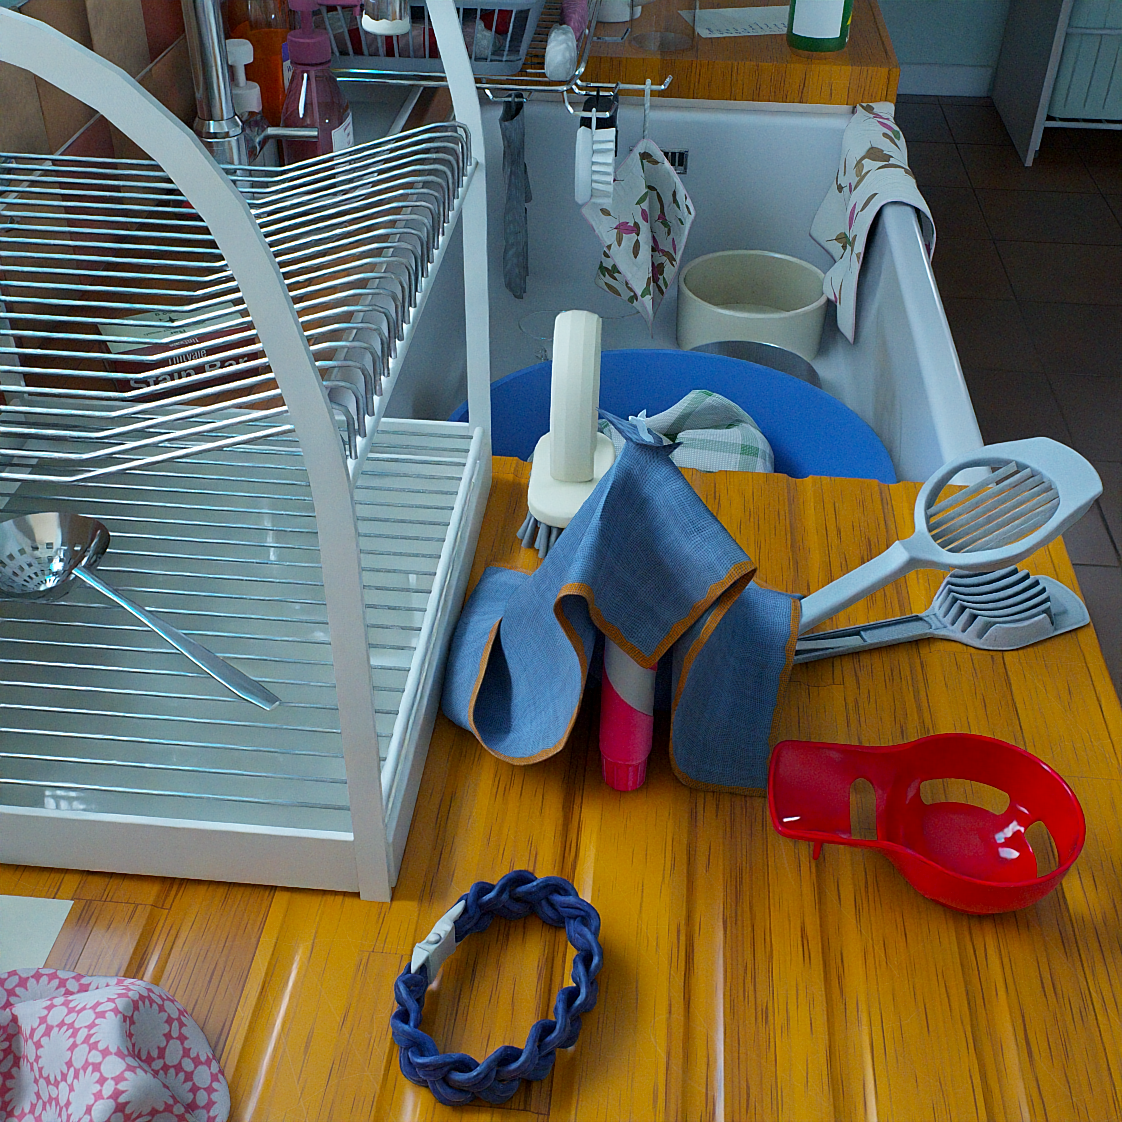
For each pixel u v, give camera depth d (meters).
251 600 0.692
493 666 0.636
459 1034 0.498
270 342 0.395
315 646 0.664
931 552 0.645
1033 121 3.665
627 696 0.558
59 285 0.566
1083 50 3.627
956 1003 0.511
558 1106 0.477
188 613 0.632
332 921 0.537
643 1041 0.496
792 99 1.444
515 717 0.606
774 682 0.638
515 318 1.488
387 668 0.603
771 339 1.371
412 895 0.548
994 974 0.523
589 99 1.253
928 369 0.993
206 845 0.534
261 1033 0.499
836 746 0.559
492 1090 0.468
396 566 0.717
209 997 0.509
